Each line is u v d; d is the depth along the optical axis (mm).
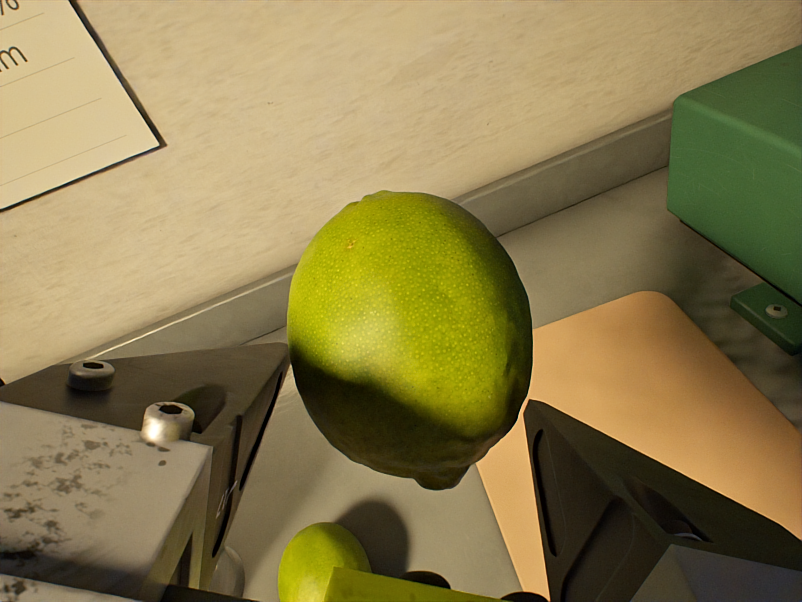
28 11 352
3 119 384
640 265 478
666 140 549
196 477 62
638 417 370
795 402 350
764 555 77
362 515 378
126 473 60
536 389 409
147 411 66
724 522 85
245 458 95
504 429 112
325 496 397
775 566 71
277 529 388
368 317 100
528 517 341
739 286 431
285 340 538
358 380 101
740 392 362
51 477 57
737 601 64
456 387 100
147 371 90
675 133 442
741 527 85
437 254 104
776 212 373
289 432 451
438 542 349
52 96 385
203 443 70
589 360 415
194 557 71
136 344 514
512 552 328
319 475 412
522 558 324
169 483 60
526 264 521
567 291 479
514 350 107
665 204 528
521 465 368
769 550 79
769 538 83
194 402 86
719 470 329
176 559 61
